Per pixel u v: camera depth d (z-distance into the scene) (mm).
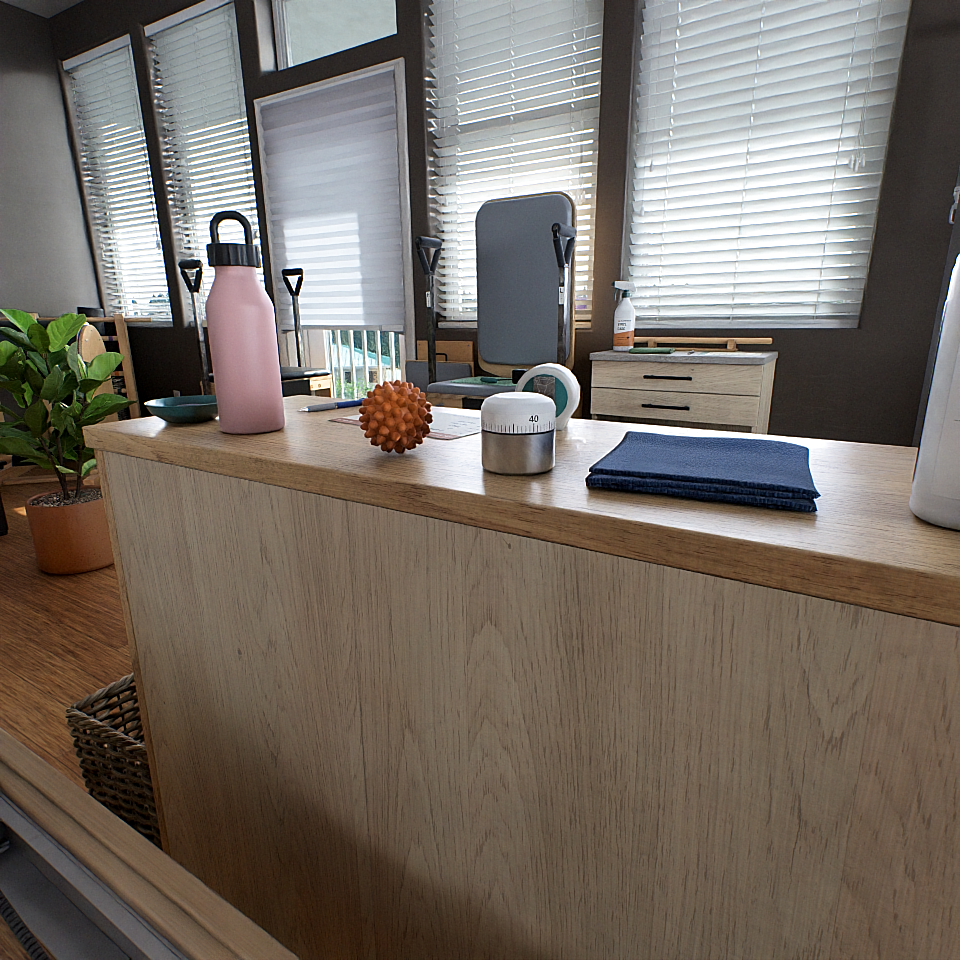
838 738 340
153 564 708
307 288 3430
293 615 586
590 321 2709
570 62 2500
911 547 330
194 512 638
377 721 553
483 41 2679
